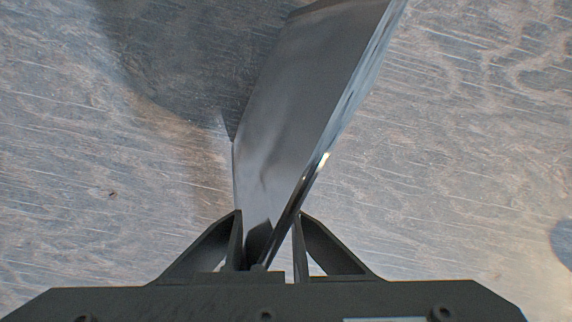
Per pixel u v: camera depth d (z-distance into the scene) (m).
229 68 0.290
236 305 0.071
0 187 0.317
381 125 0.310
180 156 0.313
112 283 0.354
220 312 0.069
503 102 0.307
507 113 0.310
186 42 0.282
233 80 0.293
